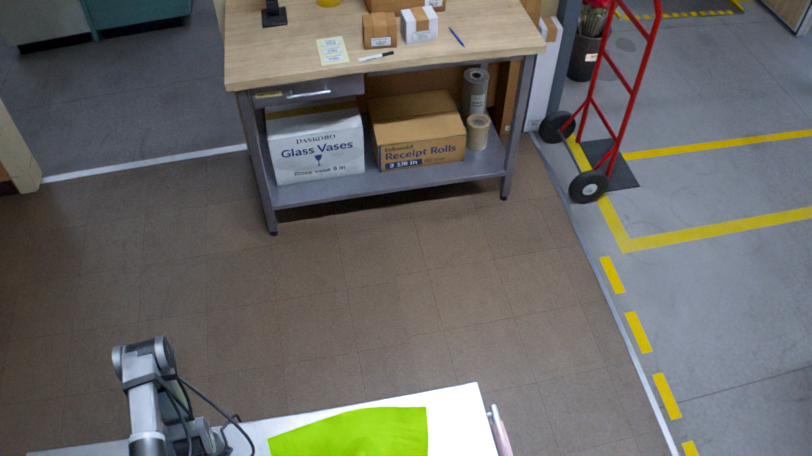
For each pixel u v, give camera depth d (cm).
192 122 337.2
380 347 251.7
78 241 285.7
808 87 361.1
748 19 408.6
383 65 222.1
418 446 135.2
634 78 361.5
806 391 235.0
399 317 260.4
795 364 242.9
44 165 318.4
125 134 332.3
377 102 288.7
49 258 279.4
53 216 295.7
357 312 262.0
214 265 277.0
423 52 224.7
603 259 278.1
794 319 256.6
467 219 293.0
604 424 229.7
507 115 316.9
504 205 298.3
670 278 271.3
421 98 290.4
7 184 299.6
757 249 281.1
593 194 294.6
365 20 220.6
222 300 265.5
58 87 361.0
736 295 265.1
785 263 275.8
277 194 276.2
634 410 232.9
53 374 242.1
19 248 283.1
